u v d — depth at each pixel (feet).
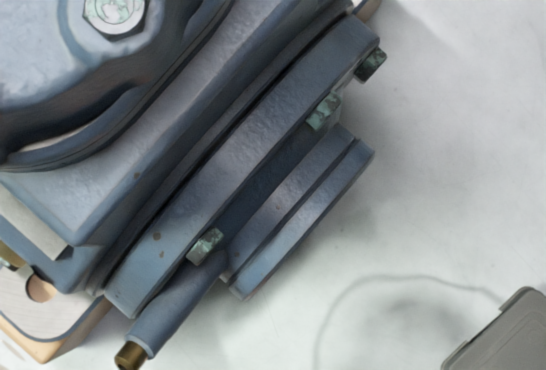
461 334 2.270
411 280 2.276
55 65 0.983
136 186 1.186
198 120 1.210
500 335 2.175
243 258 1.486
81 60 0.980
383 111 2.289
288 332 2.271
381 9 2.297
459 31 2.296
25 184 1.170
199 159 1.351
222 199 1.360
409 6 2.297
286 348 2.270
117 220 1.264
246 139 1.358
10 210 1.369
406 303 2.272
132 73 1.043
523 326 2.176
